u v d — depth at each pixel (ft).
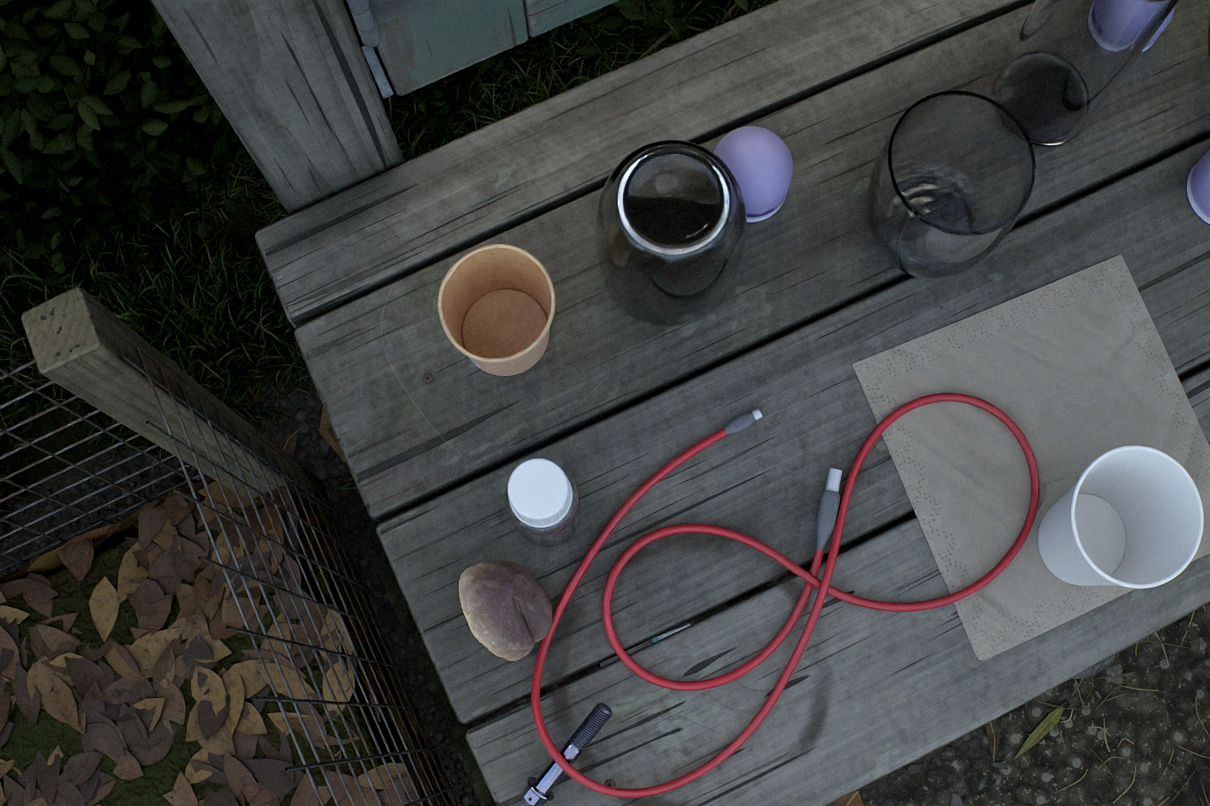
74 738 4.424
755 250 2.749
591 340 2.714
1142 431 2.673
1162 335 2.715
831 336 2.715
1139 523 2.548
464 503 2.652
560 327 2.719
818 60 2.829
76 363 2.903
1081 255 2.747
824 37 2.839
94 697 4.440
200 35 2.061
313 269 2.743
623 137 2.795
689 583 2.622
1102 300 2.725
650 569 2.627
